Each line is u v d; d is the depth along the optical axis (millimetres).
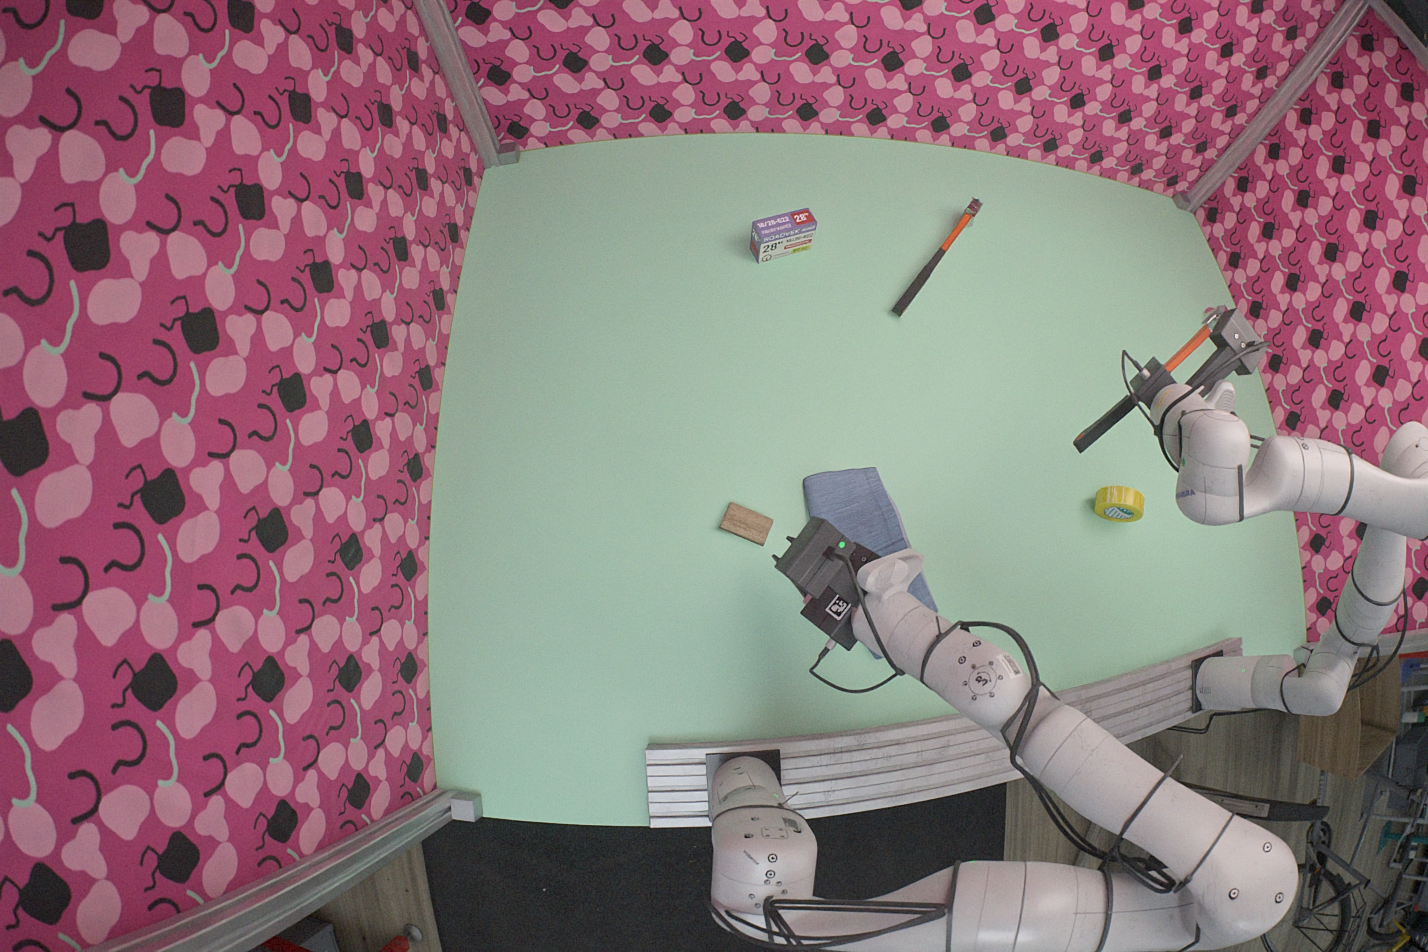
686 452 855
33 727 128
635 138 1034
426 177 764
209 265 337
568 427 866
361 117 544
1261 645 751
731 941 1369
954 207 993
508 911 1382
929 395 882
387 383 698
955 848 1441
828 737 713
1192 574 797
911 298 893
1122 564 806
